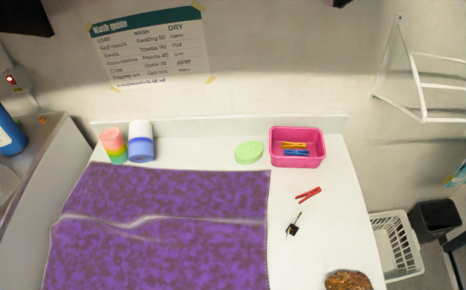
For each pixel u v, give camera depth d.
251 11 0.478
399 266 1.166
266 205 0.579
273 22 0.496
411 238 1.066
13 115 0.701
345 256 0.477
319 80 0.609
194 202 0.593
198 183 0.634
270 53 0.556
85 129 0.760
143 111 0.700
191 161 0.691
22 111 0.687
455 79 0.561
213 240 0.519
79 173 0.691
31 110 0.685
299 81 0.614
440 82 0.577
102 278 0.454
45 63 0.551
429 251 1.189
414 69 0.428
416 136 0.761
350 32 0.500
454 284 0.999
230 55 0.562
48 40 0.499
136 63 0.573
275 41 0.531
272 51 0.551
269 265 0.480
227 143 0.732
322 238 0.513
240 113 0.704
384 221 1.242
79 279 0.447
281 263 0.481
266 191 0.607
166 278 0.462
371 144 0.799
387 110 0.675
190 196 0.607
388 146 0.806
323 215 0.553
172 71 0.595
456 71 0.540
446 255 1.139
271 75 0.603
